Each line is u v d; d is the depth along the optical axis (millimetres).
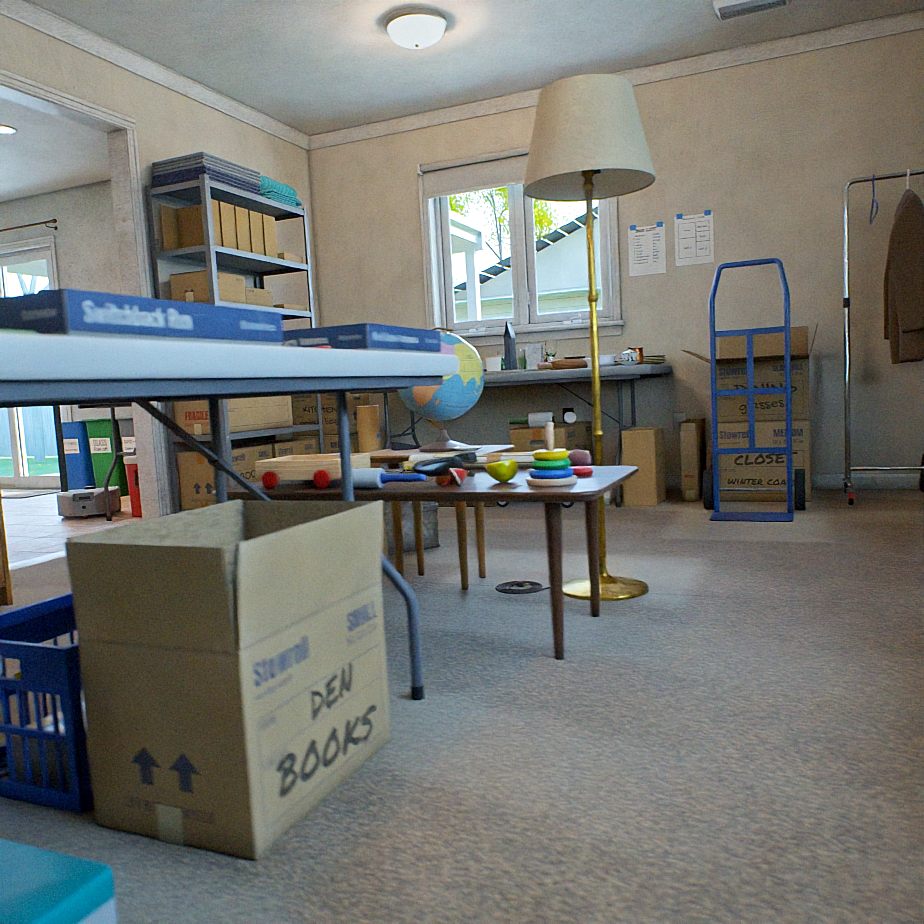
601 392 4926
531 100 4878
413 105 4994
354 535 1394
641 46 4297
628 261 4778
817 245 4376
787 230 4426
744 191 4490
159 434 4220
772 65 4368
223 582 1113
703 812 1222
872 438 4372
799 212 4393
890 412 4325
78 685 1314
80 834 1256
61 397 869
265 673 1177
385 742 1509
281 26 3842
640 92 4649
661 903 1015
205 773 1172
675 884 1052
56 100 3668
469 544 3443
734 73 4445
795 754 1392
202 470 4220
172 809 1206
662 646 1992
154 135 4229
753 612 2236
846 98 4248
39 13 3548
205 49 4047
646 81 4620
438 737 1538
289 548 1216
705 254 4605
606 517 3942
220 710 1149
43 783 1350
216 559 1109
